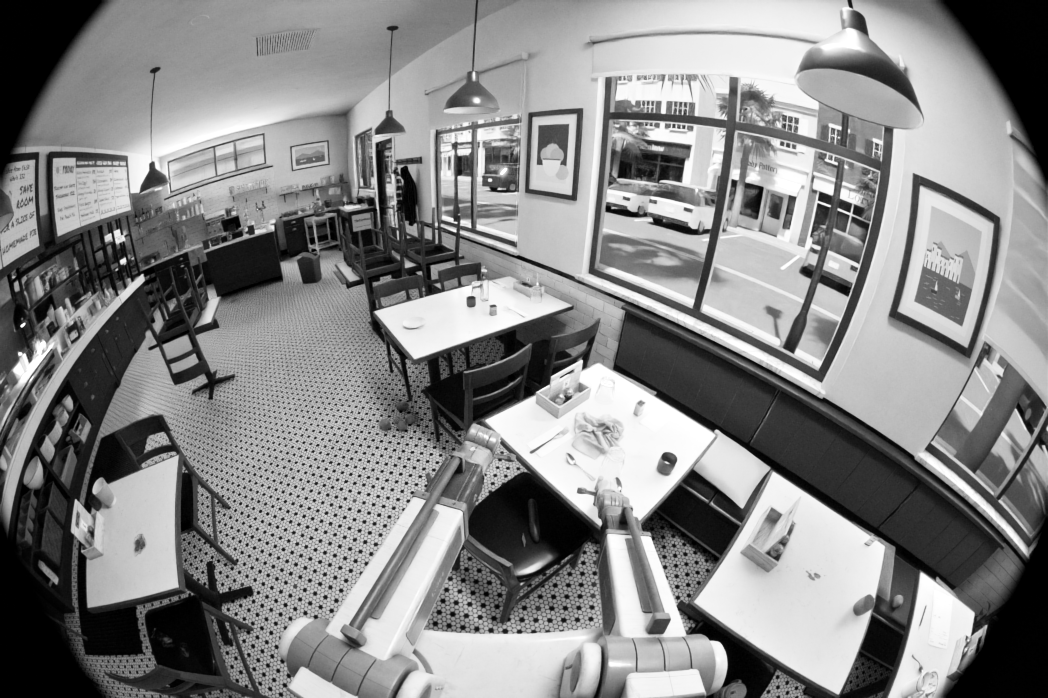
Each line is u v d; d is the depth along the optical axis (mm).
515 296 2352
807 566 667
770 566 683
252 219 5400
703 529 1363
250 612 923
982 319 382
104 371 1744
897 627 394
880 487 880
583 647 268
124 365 2252
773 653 460
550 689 304
